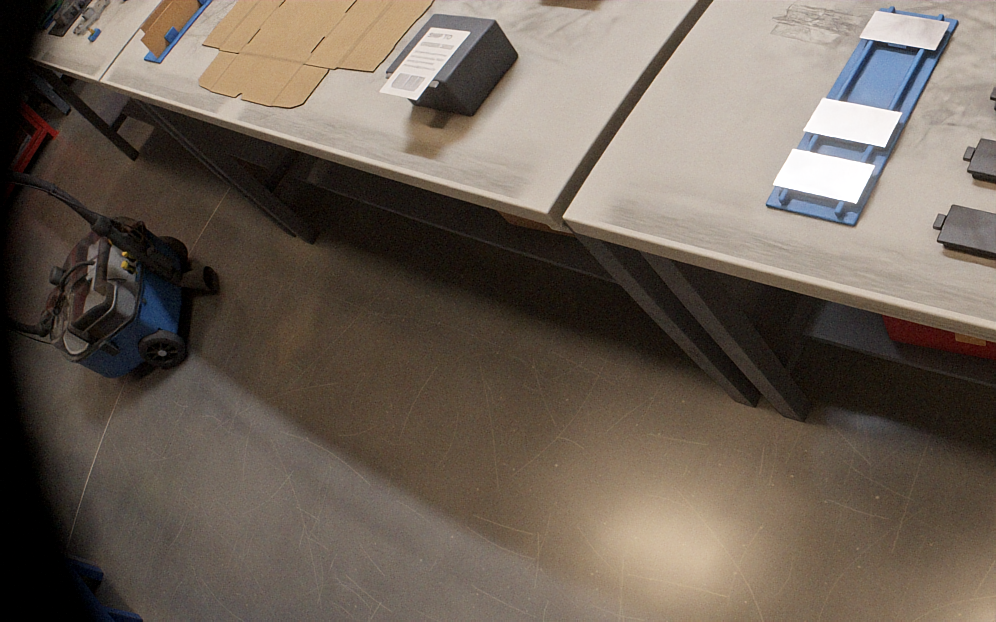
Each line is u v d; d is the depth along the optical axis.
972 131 0.827
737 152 0.824
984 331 0.731
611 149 0.833
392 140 0.862
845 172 0.787
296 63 0.957
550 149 0.838
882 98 0.846
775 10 0.928
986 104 0.845
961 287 0.741
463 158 0.839
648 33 0.921
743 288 1.484
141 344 1.475
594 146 0.845
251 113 0.916
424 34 0.850
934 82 0.862
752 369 1.282
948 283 0.743
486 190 0.814
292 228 1.718
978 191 0.791
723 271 0.787
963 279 0.745
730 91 0.866
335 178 1.667
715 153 0.824
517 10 0.964
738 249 0.767
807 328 1.442
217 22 1.058
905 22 0.887
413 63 0.824
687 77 0.880
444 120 0.872
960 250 0.760
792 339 1.432
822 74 0.873
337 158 0.874
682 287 1.001
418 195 1.624
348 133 0.874
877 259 0.757
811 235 0.772
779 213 0.785
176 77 0.992
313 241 1.804
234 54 0.993
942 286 0.742
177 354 1.598
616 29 0.928
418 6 0.988
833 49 0.891
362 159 0.850
